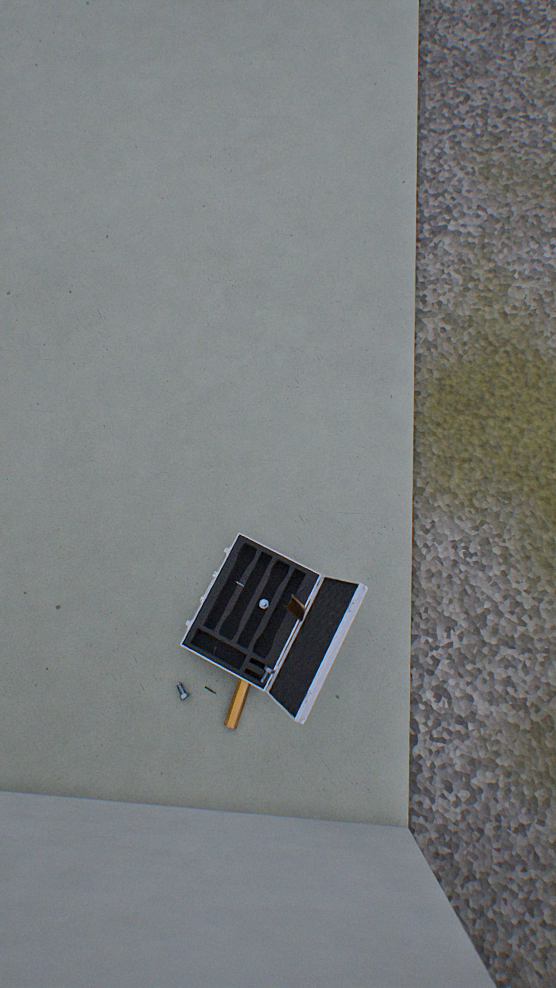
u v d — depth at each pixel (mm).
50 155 2587
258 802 1977
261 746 2014
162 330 2374
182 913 1248
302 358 2313
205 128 2572
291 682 1852
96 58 2687
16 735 2067
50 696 2090
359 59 2604
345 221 2434
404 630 2070
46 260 2474
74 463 2273
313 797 1971
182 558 2169
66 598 2162
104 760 2033
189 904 1291
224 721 2039
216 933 1176
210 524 2191
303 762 1996
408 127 2514
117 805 1958
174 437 2273
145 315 2392
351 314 2342
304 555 2146
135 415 2301
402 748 1988
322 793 1972
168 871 1458
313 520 2172
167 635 2112
